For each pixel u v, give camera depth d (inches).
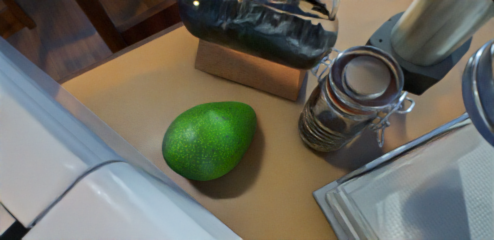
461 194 7.22
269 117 10.00
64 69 44.07
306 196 9.18
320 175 9.39
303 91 10.33
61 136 2.13
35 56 44.72
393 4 11.60
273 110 10.08
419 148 7.64
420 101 10.27
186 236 1.98
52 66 44.20
